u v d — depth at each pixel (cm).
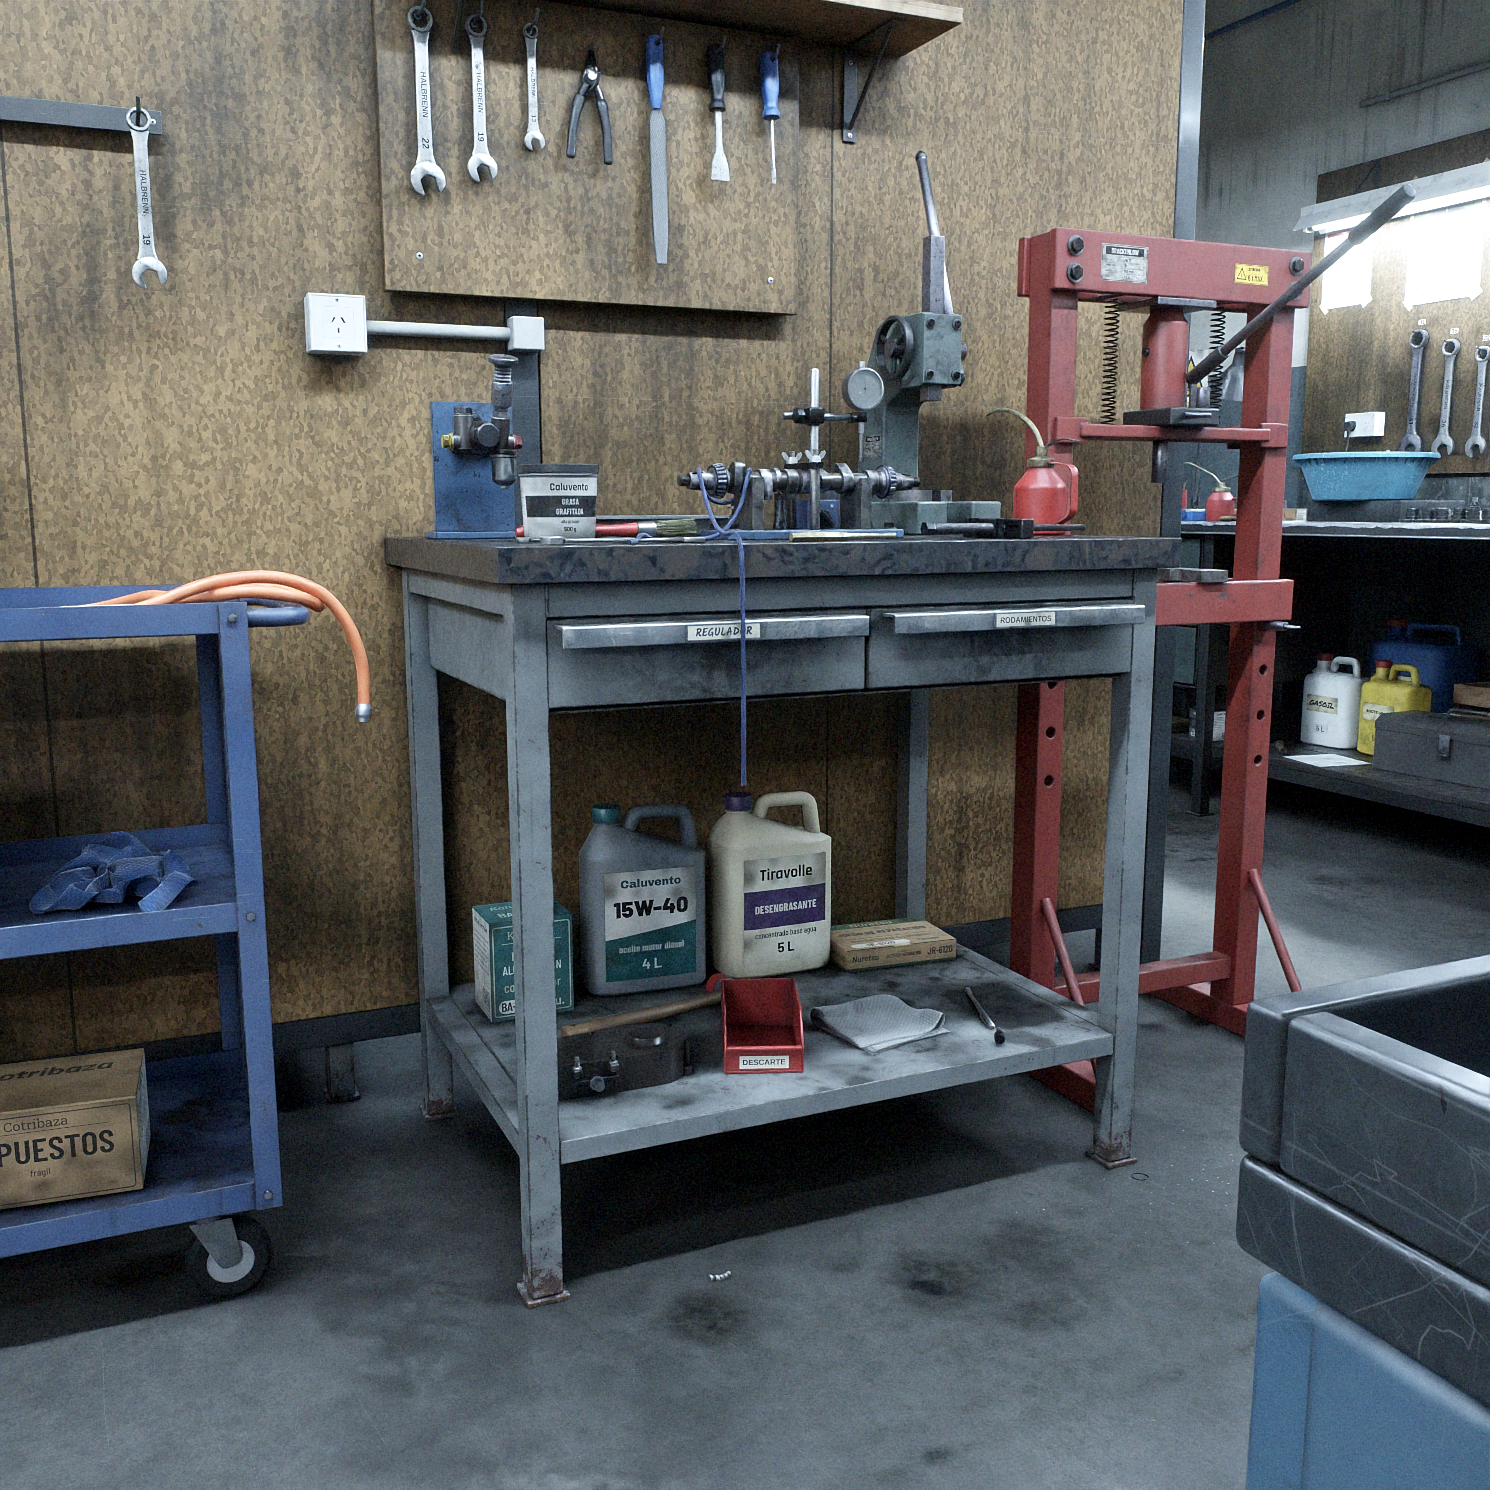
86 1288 171.3
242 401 198.0
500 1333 161.9
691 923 217.6
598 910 212.8
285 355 199.4
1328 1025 24.5
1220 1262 176.6
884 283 236.6
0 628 145.1
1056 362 217.6
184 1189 169.7
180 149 190.1
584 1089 178.5
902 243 236.9
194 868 187.5
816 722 243.7
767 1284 172.0
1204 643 425.6
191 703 201.1
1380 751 399.5
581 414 218.4
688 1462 139.8
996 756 260.4
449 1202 192.6
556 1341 160.3
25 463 188.0
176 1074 202.1
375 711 212.1
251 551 201.4
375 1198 193.8
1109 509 262.7
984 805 260.9
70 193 185.5
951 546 173.7
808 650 170.1
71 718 194.9
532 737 157.2
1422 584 470.4
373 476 206.9
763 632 163.5
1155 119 254.2
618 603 159.2
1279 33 509.0
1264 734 246.8
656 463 224.7
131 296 190.3
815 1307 167.0
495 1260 177.7
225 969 202.9
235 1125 187.4
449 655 196.2
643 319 220.3
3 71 180.4
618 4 207.3
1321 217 474.8
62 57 182.8
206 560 199.1
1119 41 248.7
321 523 204.8
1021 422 251.9
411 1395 150.5
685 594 162.5
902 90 232.8
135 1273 174.7
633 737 230.0
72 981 200.0
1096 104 248.6
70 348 188.2
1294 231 509.3
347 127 198.4
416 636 207.0
